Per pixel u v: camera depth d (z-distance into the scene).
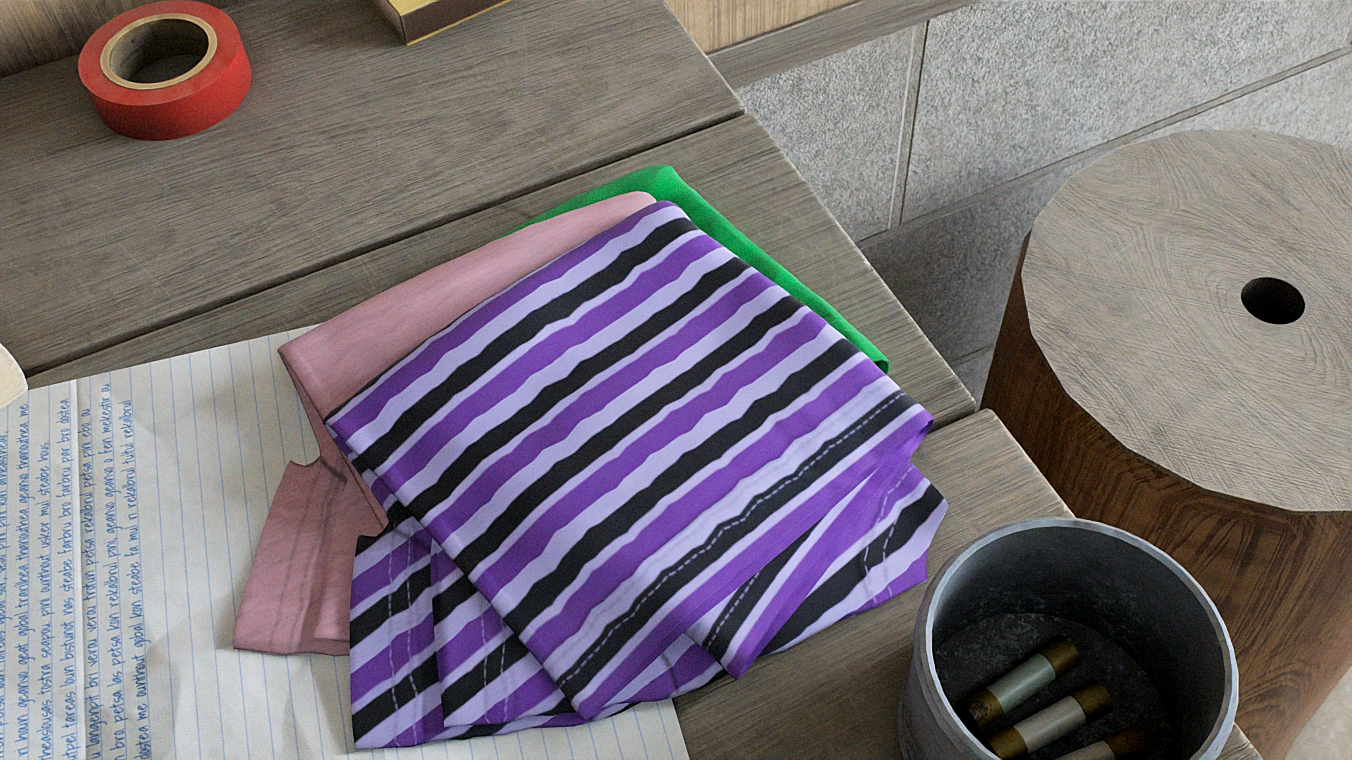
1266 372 0.827
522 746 0.407
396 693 0.414
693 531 0.425
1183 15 0.952
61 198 0.548
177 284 0.520
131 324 0.509
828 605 0.428
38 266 0.527
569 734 0.409
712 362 0.459
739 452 0.440
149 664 0.426
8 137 0.570
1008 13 0.867
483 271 0.484
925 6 0.825
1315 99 1.115
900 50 0.846
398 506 0.441
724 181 0.544
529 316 0.463
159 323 0.511
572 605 0.417
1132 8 0.920
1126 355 0.837
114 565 0.447
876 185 0.934
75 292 0.519
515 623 0.416
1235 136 0.945
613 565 0.419
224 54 0.568
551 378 0.455
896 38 0.837
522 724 0.409
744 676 0.420
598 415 0.446
